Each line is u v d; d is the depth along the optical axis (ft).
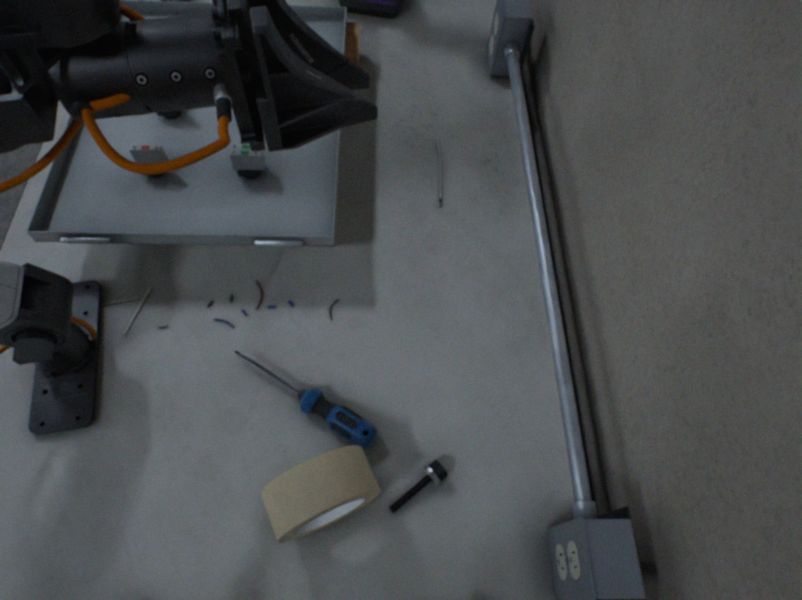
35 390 2.157
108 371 2.240
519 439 2.174
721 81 1.493
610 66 2.207
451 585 1.923
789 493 1.233
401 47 3.244
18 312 1.781
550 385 2.286
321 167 2.519
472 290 2.485
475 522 2.023
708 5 1.556
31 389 2.193
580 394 2.487
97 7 1.003
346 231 2.611
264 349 2.312
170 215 2.361
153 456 2.089
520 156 2.877
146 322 2.349
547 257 2.309
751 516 1.356
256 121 1.289
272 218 2.374
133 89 1.134
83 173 2.449
